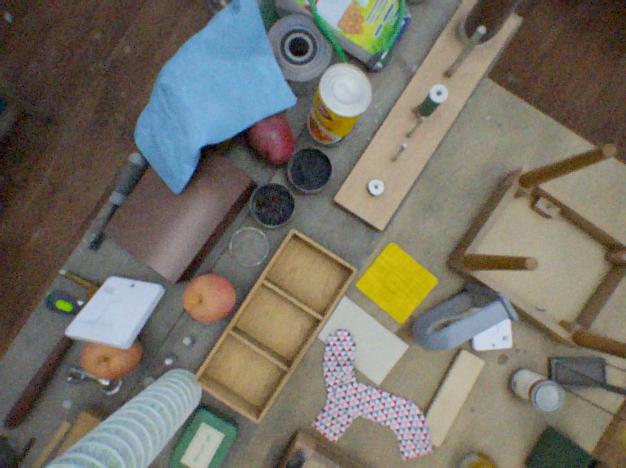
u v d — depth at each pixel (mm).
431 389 752
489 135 767
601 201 763
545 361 753
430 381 752
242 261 500
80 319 434
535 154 765
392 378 753
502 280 746
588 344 658
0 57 1403
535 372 753
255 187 488
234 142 504
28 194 1388
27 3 1409
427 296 757
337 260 461
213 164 448
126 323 431
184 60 396
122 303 457
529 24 1404
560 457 680
